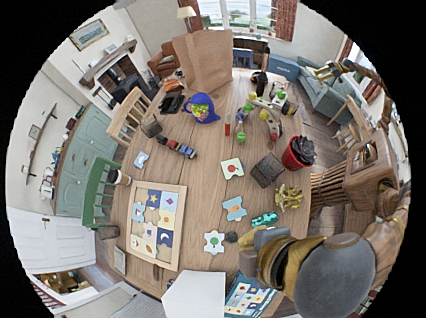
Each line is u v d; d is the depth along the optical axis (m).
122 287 0.925
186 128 0.493
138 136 0.534
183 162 0.459
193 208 0.415
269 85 0.504
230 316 0.256
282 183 0.360
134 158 0.505
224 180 0.420
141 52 1.205
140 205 0.435
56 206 0.517
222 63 0.395
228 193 0.409
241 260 0.131
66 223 0.756
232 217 0.383
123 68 1.081
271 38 0.771
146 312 0.630
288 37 0.545
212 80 0.470
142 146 0.512
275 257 0.088
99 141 1.079
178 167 0.456
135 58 1.002
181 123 0.505
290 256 0.076
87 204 0.386
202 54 0.296
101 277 1.098
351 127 0.605
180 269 0.370
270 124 0.370
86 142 0.879
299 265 0.065
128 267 0.393
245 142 0.440
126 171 0.497
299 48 0.680
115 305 0.552
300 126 0.422
